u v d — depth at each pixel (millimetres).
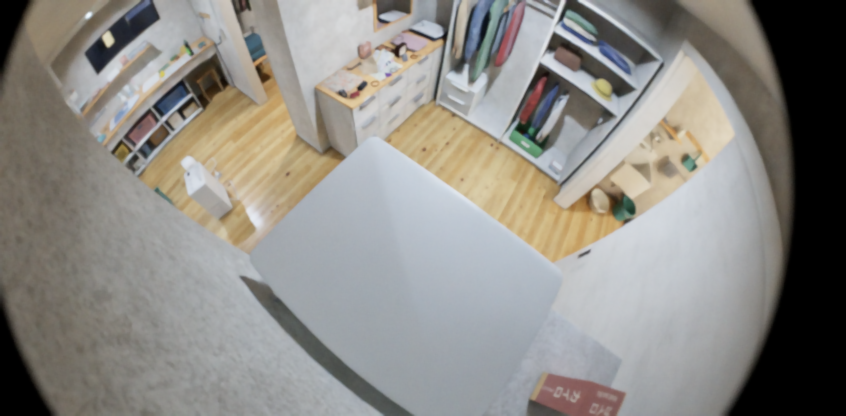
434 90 2873
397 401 242
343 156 2549
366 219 360
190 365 93
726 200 237
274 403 128
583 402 229
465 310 299
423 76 2395
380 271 325
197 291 178
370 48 2060
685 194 479
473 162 2537
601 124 1804
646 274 553
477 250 339
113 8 1092
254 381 136
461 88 2487
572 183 2011
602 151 1575
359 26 1863
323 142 2479
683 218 455
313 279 317
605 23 1279
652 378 257
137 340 67
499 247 340
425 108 2897
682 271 368
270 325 269
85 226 73
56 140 58
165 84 2160
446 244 343
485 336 281
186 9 2103
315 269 324
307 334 359
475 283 316
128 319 71
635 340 426
